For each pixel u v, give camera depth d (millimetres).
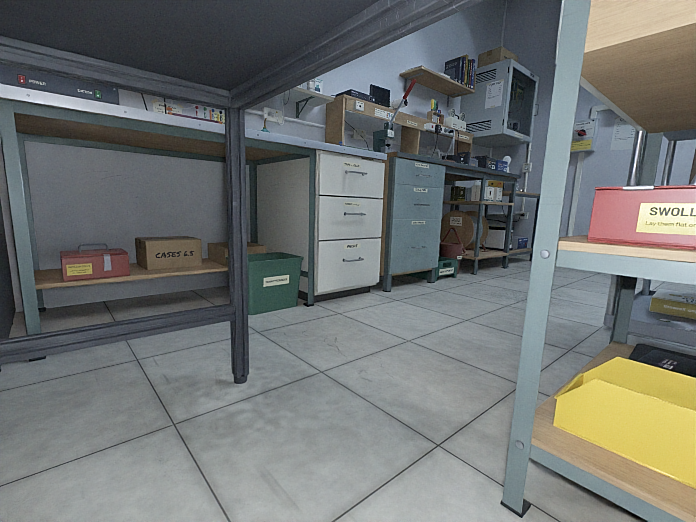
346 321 1458
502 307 1745
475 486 605
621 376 583
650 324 995
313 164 1554
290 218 1776
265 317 1478
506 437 739
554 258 477
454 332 1366
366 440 716
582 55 433
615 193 450
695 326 1048
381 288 2079
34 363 1005
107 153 1569
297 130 2182
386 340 1262
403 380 971
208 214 1901
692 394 519
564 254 471
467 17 3139
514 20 3478
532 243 3414
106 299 1650
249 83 715
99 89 1049
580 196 3181
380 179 1812
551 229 477
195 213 1856
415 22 418
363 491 587
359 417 793
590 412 513
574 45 438
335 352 1144
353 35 470
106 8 468
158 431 724
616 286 1051
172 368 1000
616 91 566
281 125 1997
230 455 661
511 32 3509
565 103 451
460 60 2835
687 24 364
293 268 1588
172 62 642
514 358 1140
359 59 2416
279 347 1171
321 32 515
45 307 1490
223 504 553
